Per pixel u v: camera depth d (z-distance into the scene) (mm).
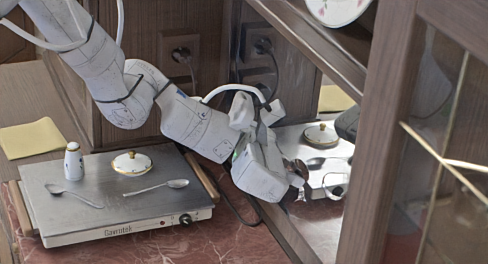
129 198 1568
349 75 1056
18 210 1510
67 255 1481
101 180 1608
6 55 3661
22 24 3722
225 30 1671
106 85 1126
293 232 1552
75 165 1576
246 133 1295
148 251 1517
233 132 1238
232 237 1581
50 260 1464
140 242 1536
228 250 1547
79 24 1030
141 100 1174
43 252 1480
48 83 2016
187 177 1650
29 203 1536
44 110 1903
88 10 1542
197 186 1627
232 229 1602
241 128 1239
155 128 1771
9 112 1879
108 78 1119
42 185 1572
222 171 1768
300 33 1153
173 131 1213
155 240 1546
